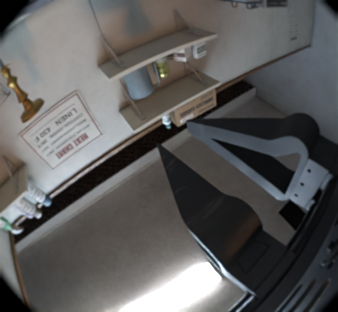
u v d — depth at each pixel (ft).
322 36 4.390
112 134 3.202
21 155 2.264
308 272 0.214
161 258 6.080
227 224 0.179
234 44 3.376
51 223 7.057
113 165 8.820
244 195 6.949
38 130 2.258
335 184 0.199
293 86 7.333
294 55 6.205
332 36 3.990
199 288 5.010
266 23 3.381
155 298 4.981
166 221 6.906
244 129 0.306
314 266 0.209
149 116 2.750
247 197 6.876
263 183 0.351
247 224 0.177
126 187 8.080
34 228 6.900
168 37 2.431
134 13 2.023
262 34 3.572
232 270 0.169
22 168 2.304
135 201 7.613
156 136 8.708
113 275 5.845
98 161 3.328
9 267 1.980
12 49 1.329
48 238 7.021
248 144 0.308
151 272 5.803
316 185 0.240
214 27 2.854
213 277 5.159
